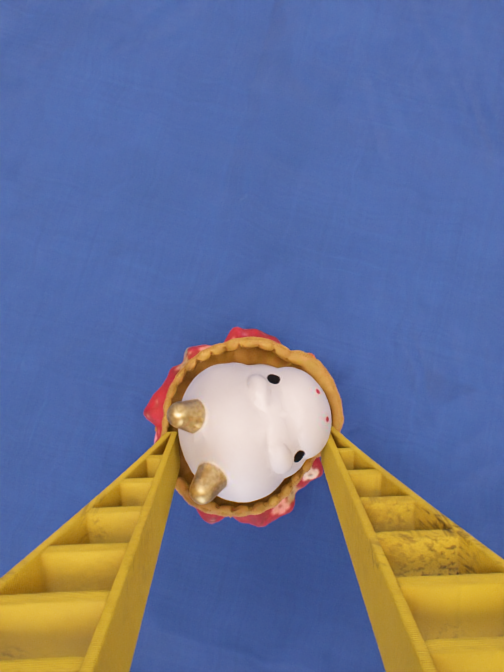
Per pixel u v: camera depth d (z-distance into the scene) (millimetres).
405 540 101
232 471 139
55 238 228
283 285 228
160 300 226
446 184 236
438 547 102
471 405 223
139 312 225
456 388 224
